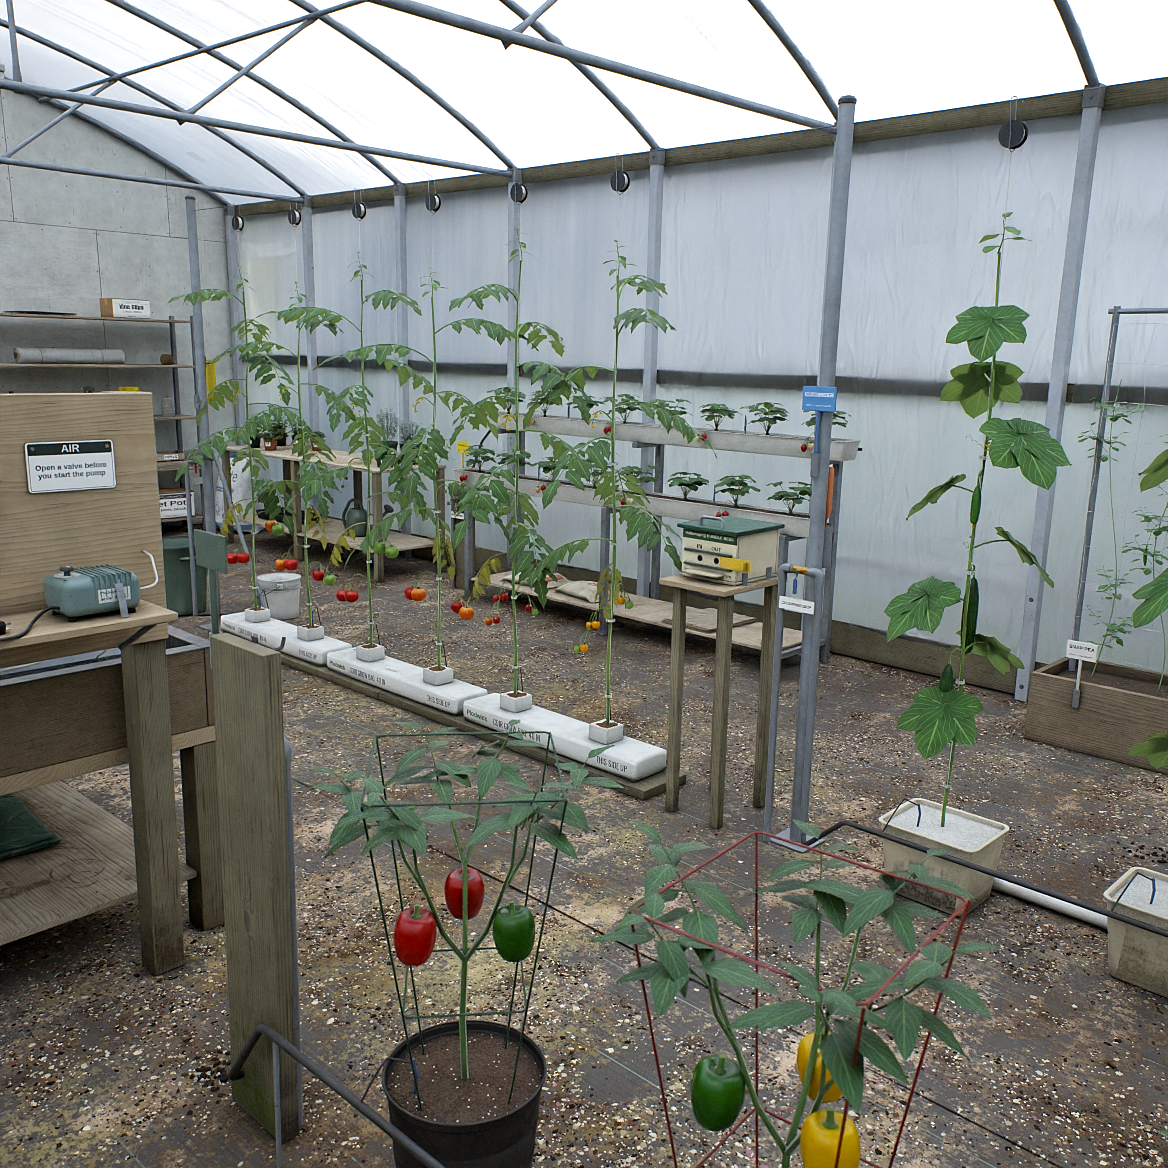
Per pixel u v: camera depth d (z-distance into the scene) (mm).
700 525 3769
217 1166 2262
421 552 8581
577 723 4535
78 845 3250
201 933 3130
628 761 4160
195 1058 2593
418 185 7974
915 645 5795
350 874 3487
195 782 3039
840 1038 1339
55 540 2527
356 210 4938
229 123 5812
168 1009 2778
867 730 4915
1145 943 2924
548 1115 2422
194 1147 2313
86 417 2532
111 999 2817
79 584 2412
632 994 2875
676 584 3759
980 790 4270
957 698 3205
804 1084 1598
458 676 5579
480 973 2955
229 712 2212
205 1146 2316
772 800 3747
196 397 6115
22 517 2469
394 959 3014
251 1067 2367
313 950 3052
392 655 5930
